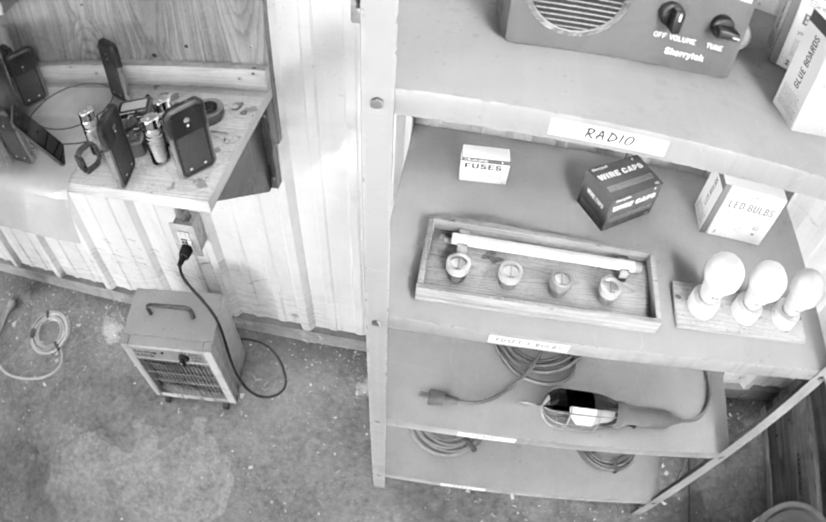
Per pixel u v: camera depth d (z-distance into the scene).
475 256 0.827
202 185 0.815
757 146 0.478
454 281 0.789
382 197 0.591
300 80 1.002
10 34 0.910
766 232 0.858
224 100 0.942
